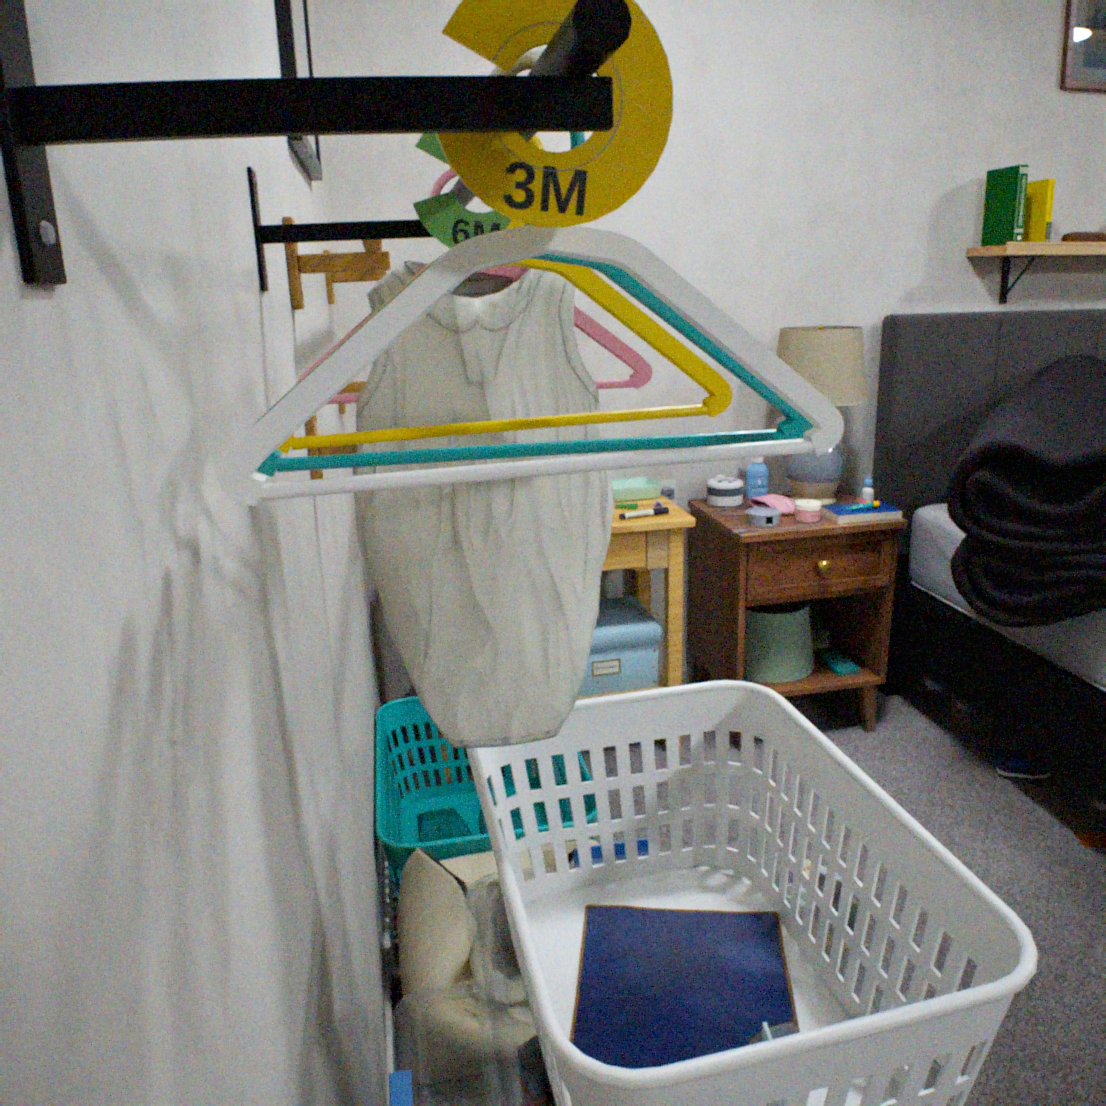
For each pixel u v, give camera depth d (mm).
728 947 856
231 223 627
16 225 243
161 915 322
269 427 344
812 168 2291
